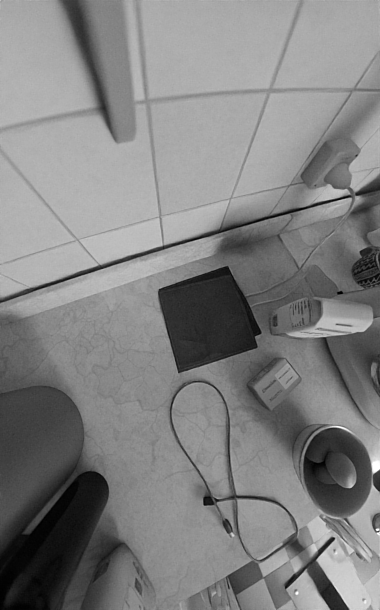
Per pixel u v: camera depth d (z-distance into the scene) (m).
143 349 0.369
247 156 0.242
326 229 0.506
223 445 0.325
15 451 0.182
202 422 0.335
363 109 0.225
